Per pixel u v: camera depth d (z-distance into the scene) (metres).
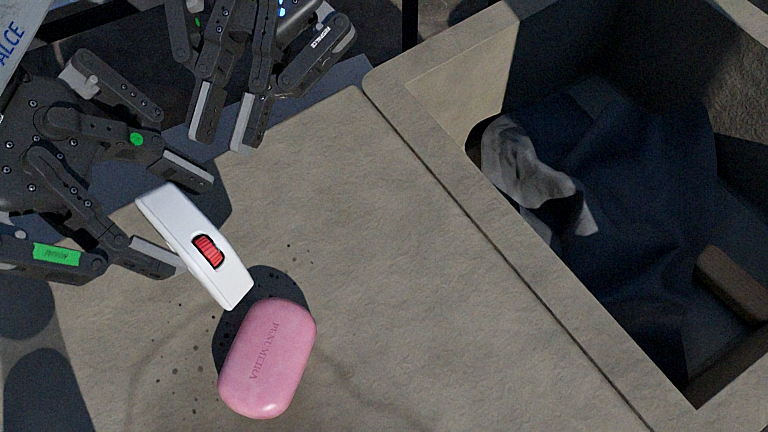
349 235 0.505
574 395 0.439
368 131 0.554
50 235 1.117
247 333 0.436
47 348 0.467
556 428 0.429
